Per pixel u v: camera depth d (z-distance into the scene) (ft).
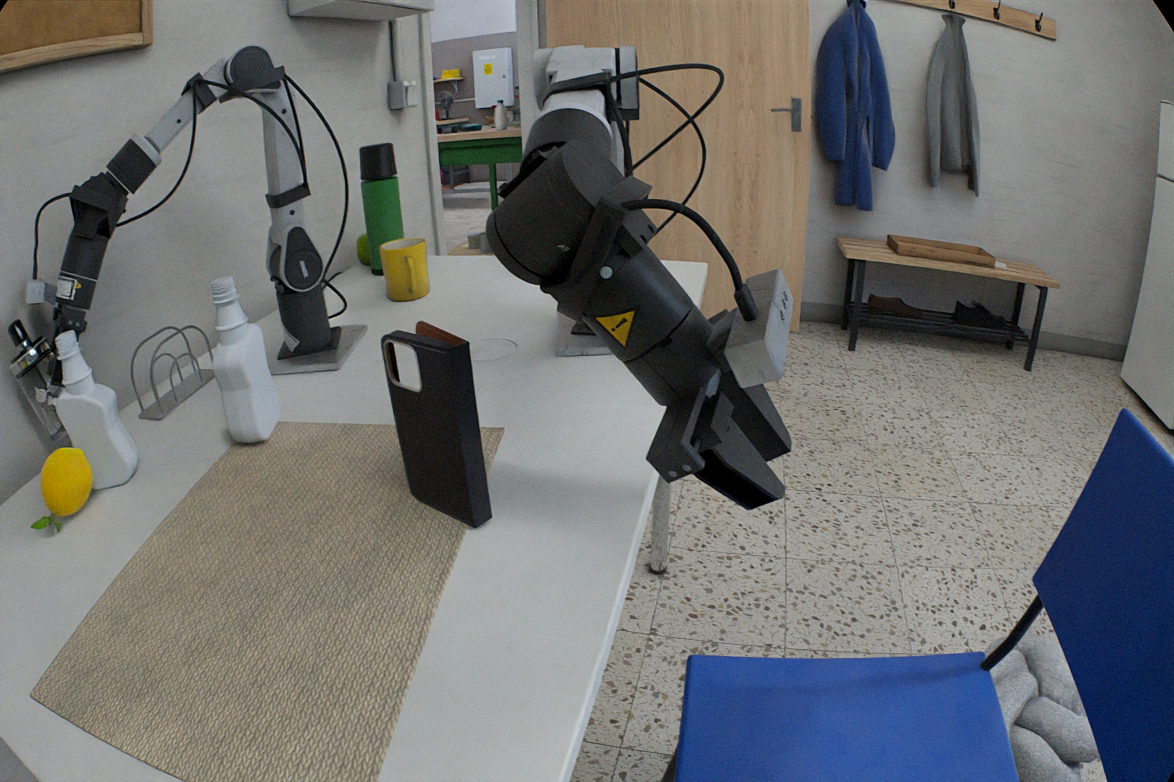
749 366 1.031
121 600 1.269
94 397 1.631
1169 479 1.117
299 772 0.919
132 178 1.824
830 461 5.994
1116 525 1.341
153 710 0.983
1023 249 7.839
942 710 1.810
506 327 2.911
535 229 1.081
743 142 7.904
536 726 1.065
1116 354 7.936
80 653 1.076
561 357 2.575
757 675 2.113
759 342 1.000
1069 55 6.062
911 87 7.312
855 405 7.001
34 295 1.566
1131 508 1.280
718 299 9.076
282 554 1.488
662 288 1.133
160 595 1.308
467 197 21.961
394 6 3.523
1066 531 1.619
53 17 1.451
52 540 1.472
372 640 1.241
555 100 1.361
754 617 4.257
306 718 1.037
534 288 3.434
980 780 1.494
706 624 4.240
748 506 1.277
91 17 1.661
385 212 3.676
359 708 1.073
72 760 0.809
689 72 7.596
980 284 8.347
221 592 1.343
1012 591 4.054
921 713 1.822
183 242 2.709
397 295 3.325
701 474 1.200
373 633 1.260
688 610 4.379
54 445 2.000
